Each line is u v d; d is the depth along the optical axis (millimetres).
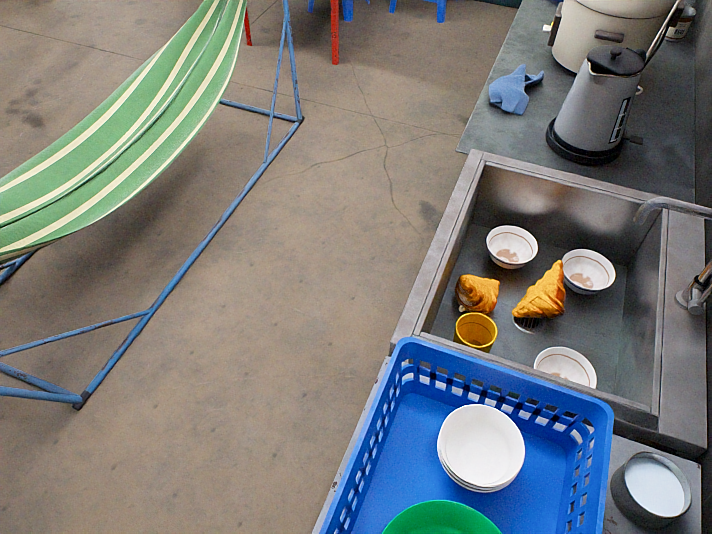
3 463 1623
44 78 2930
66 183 1923
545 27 1582
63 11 3411
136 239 2201
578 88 1222
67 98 2816
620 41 1387
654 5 1355
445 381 841
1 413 1723
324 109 2787
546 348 1144
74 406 1714
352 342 1910
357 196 2381
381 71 3023
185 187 2401
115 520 1528
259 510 1551
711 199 1130
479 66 3072
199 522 1528
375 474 802
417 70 3036
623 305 1218
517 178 1225
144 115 2192
